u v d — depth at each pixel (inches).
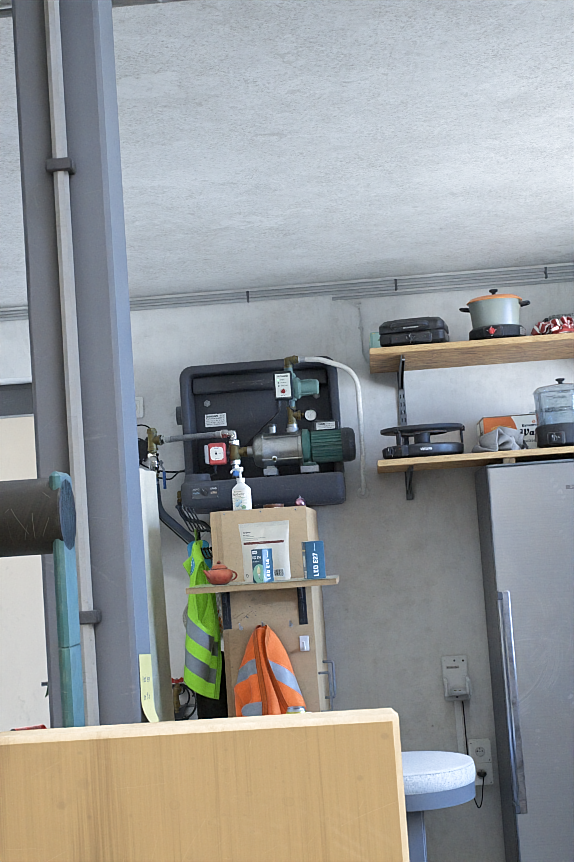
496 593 181.58
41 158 58.89
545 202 168.77
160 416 211.86
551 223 180.92
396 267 203.69
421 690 205.78
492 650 197.10
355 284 210.59
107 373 57.93
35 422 58.12
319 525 208.83
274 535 169.12
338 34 107.37
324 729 16.14
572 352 200.46
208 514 210.12
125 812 16.22
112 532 57.37
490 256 200.29
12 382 219.42
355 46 110.27
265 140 134.45
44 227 58.64
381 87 120.87
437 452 186.81
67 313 57.45
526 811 177.62
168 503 210.67
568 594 181.70
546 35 110.78
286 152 139.12
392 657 206.47
